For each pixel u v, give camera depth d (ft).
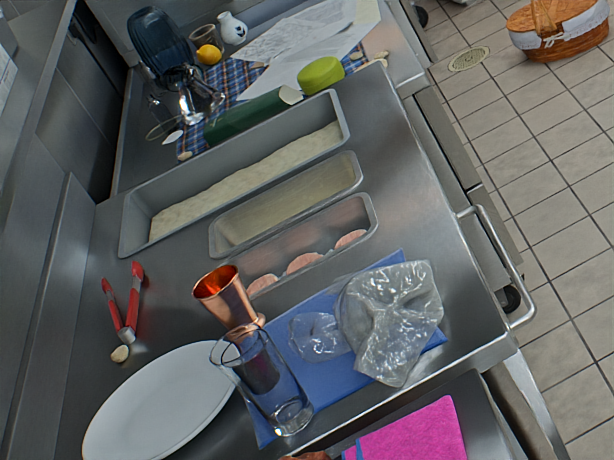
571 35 14.235
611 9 15.203
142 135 10.320
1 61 6.397
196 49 11.833
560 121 13.107
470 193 9.588
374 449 4.814
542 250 11.035
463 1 17.205
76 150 9.209
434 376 5.192
